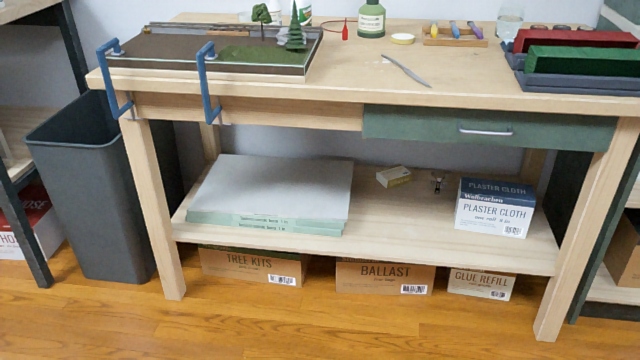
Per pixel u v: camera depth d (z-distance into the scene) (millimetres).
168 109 1209
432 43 1290
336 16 1558
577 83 997
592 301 1488
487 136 1102
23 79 1889
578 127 1058
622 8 1303
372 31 1345
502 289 1563
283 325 1511
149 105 1211
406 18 1547
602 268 1540
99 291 1640
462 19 1523
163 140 1687
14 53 1831
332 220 1455
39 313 1562
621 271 1449
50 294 1631
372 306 1573
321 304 1582
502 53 1237
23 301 1606
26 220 1522
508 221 1433
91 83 1143
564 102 1000
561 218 1625
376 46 1295
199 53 1018
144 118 1218
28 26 1760
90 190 1443
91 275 1670
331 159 1880
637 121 1039
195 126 1889
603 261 1561
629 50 1012
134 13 1673
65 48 1787
